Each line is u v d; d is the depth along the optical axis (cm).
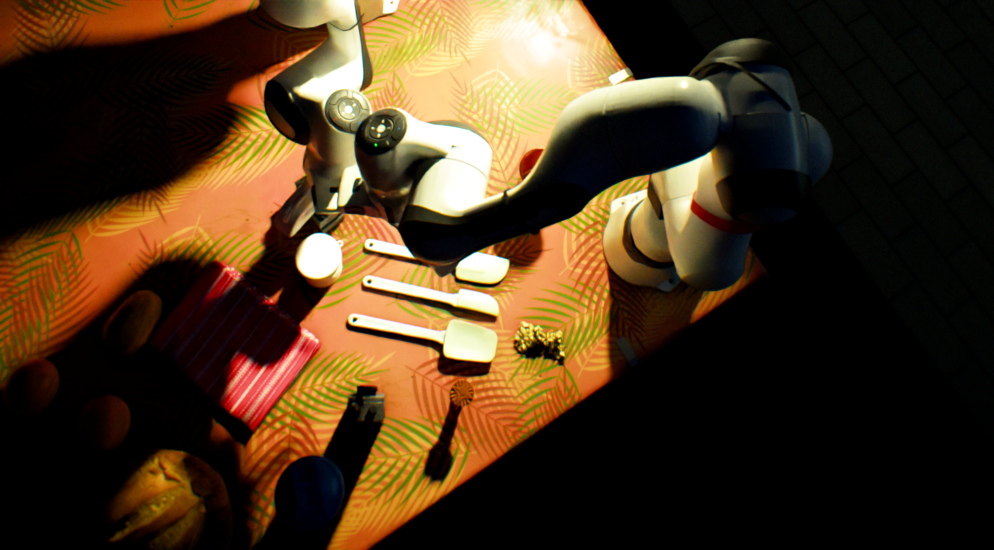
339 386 143.6
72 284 145.4
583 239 159.7
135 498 125.2
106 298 145.1
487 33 176.0
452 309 151.3
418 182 110.4
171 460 130.1
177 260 149.2
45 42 163.5
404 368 146.0
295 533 133.6
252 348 143.5
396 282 151.4
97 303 144.6
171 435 137.4
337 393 143.1
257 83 165.1
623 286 156.7
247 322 145.2
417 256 107.9
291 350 144.0
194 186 155.1
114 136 157.3
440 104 167.9
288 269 150.8
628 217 149.1
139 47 165.4
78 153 155.1
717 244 121.1
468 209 104.6
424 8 176.7
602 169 99.1
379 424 141.8
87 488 132.8
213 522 126.4
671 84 97.0
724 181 97.0
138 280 146.9
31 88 159.3
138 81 162.4
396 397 143.9
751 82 99.2
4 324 141.4
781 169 94.4
